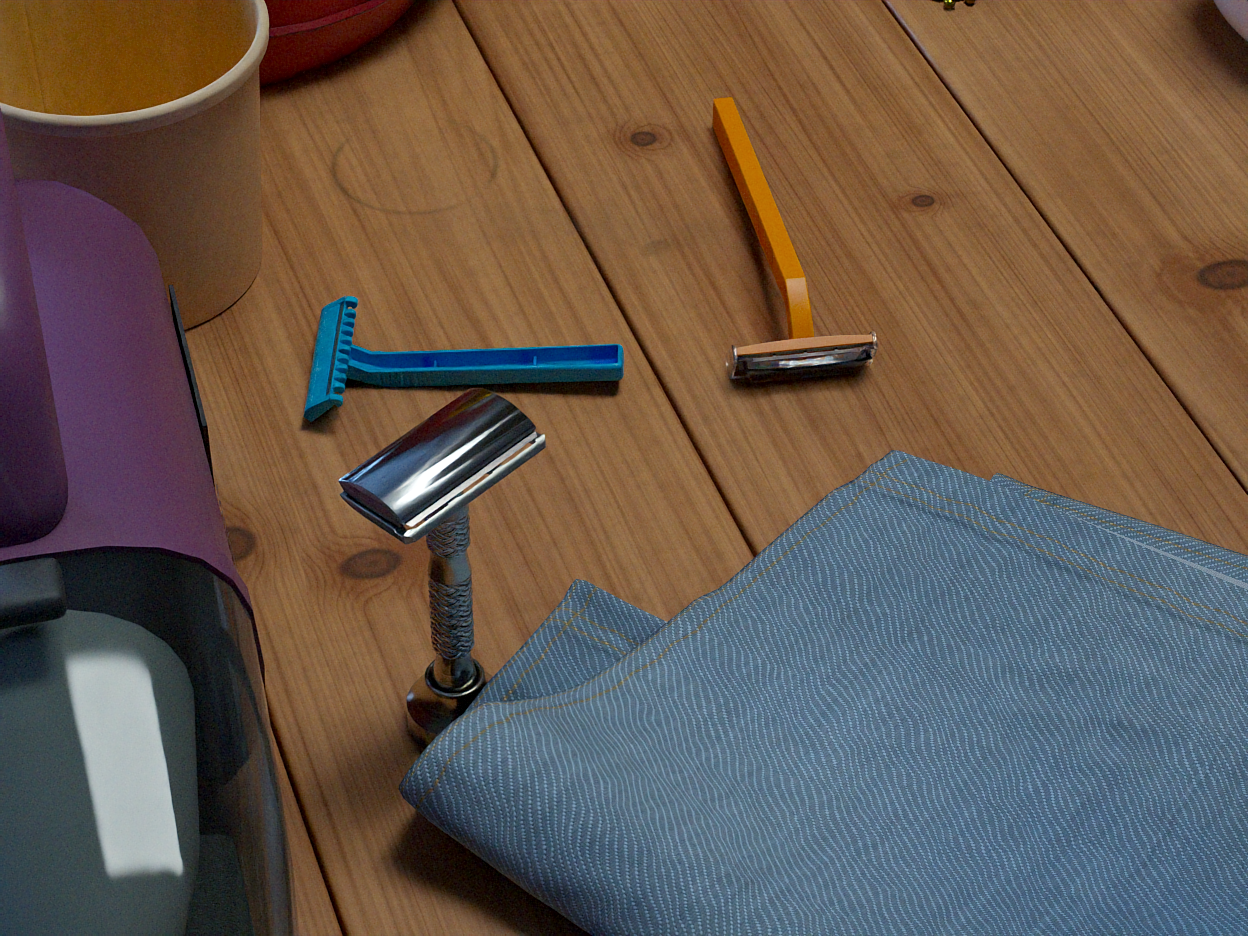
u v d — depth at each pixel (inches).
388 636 30.85
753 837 27.98
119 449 27.32
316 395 33.20
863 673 30.22
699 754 29.21
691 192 36.73
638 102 38.19
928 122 37.90
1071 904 27.63
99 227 30.40
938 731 29.54
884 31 39.47
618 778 28.09
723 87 38.46
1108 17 39.78
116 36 35.40
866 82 38.57
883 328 34.75
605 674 30.00
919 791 28.86
